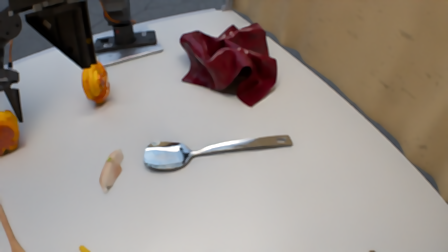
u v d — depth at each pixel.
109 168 0.441
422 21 0.394
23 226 0.364
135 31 0.809
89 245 0.362
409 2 0.404
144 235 0.384
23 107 0.565
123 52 0.720
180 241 0.382
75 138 0.509
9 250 0.328
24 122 0.531
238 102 0.606
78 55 0.286
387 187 0.456
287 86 0.657
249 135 0.539
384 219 0.409
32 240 0.350
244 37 0.658
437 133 0.427
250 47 0.670
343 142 0.535
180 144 0.505
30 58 0.723
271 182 0.463
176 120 0.558
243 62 0.542
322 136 0.545
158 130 0.537
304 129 0.557
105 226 0.388
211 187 0.452
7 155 0.462
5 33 0.369
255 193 0.447
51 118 0.544
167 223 0.401
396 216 0.411
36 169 0.448
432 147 0.447
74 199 0.415
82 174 0.452
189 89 0.631
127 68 0.682
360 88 0.595
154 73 0.670
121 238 0.377
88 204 0.412
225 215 0.416
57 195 0.416
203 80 0.650
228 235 0.393
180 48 0.759
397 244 0.373
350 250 0.373
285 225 0.406
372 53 0.532
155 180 0.455
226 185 0.456
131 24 0.713
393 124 0.542
